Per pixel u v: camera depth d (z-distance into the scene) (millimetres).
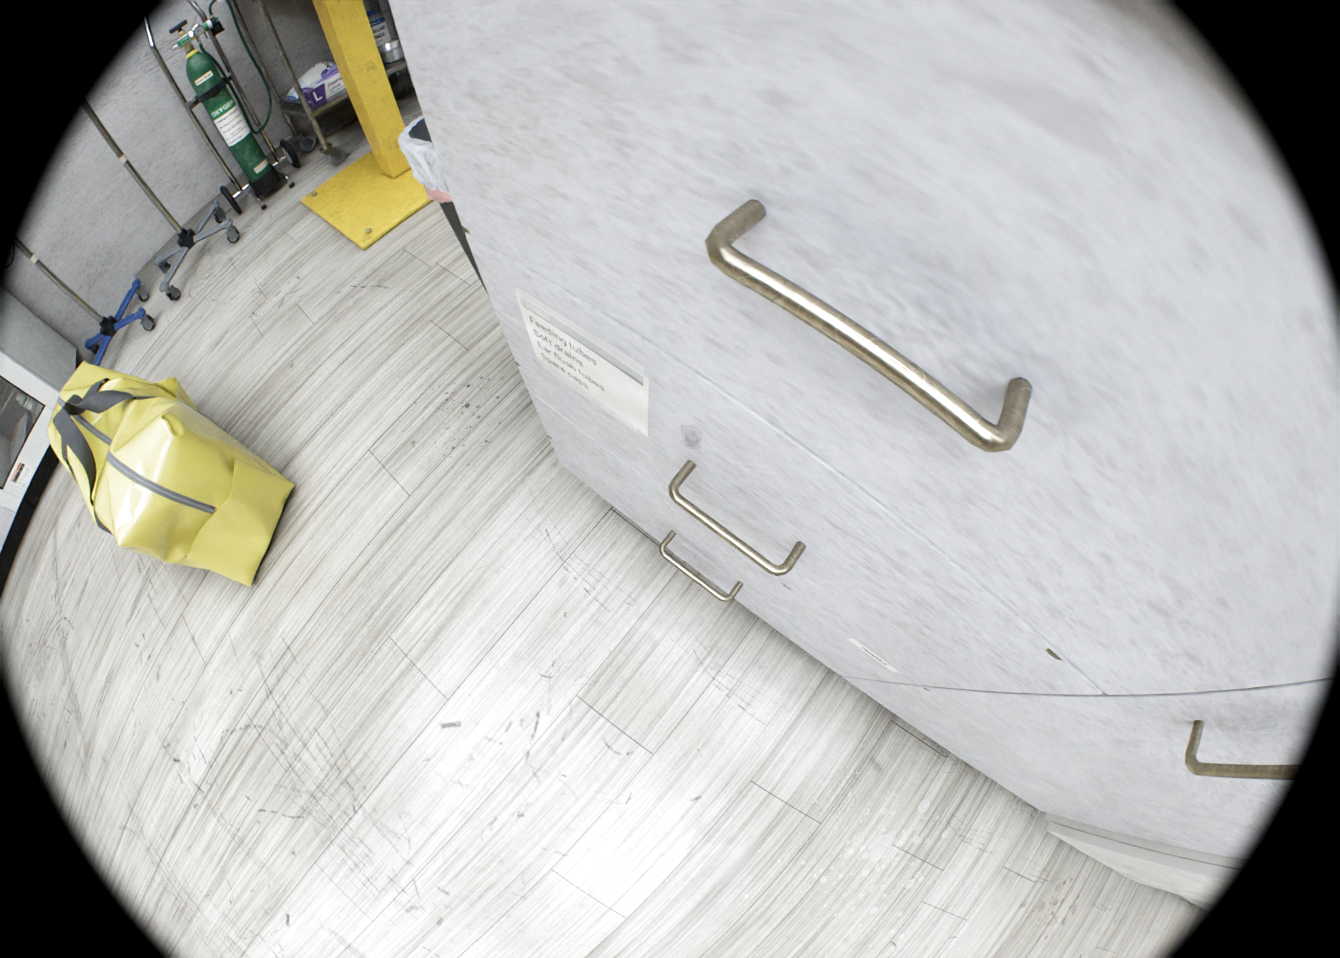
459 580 688
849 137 89
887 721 634
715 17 78
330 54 1008
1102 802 282
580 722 621
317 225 1022
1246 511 63
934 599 243
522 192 194
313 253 972
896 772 601
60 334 646
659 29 89
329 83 915
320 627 635
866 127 84
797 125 95
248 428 764
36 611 480
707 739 620
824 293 138
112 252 729
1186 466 76
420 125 378
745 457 270
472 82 142
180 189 864
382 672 620
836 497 235
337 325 871
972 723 370
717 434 271
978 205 81
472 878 504
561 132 145
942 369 128
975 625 230
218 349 844
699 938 486
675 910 507
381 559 690
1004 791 576
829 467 219
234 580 643
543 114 141
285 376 816
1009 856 521
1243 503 63
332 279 929
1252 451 55
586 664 654
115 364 824
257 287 927
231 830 449
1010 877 501
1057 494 124
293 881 439
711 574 589
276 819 484
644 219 163
